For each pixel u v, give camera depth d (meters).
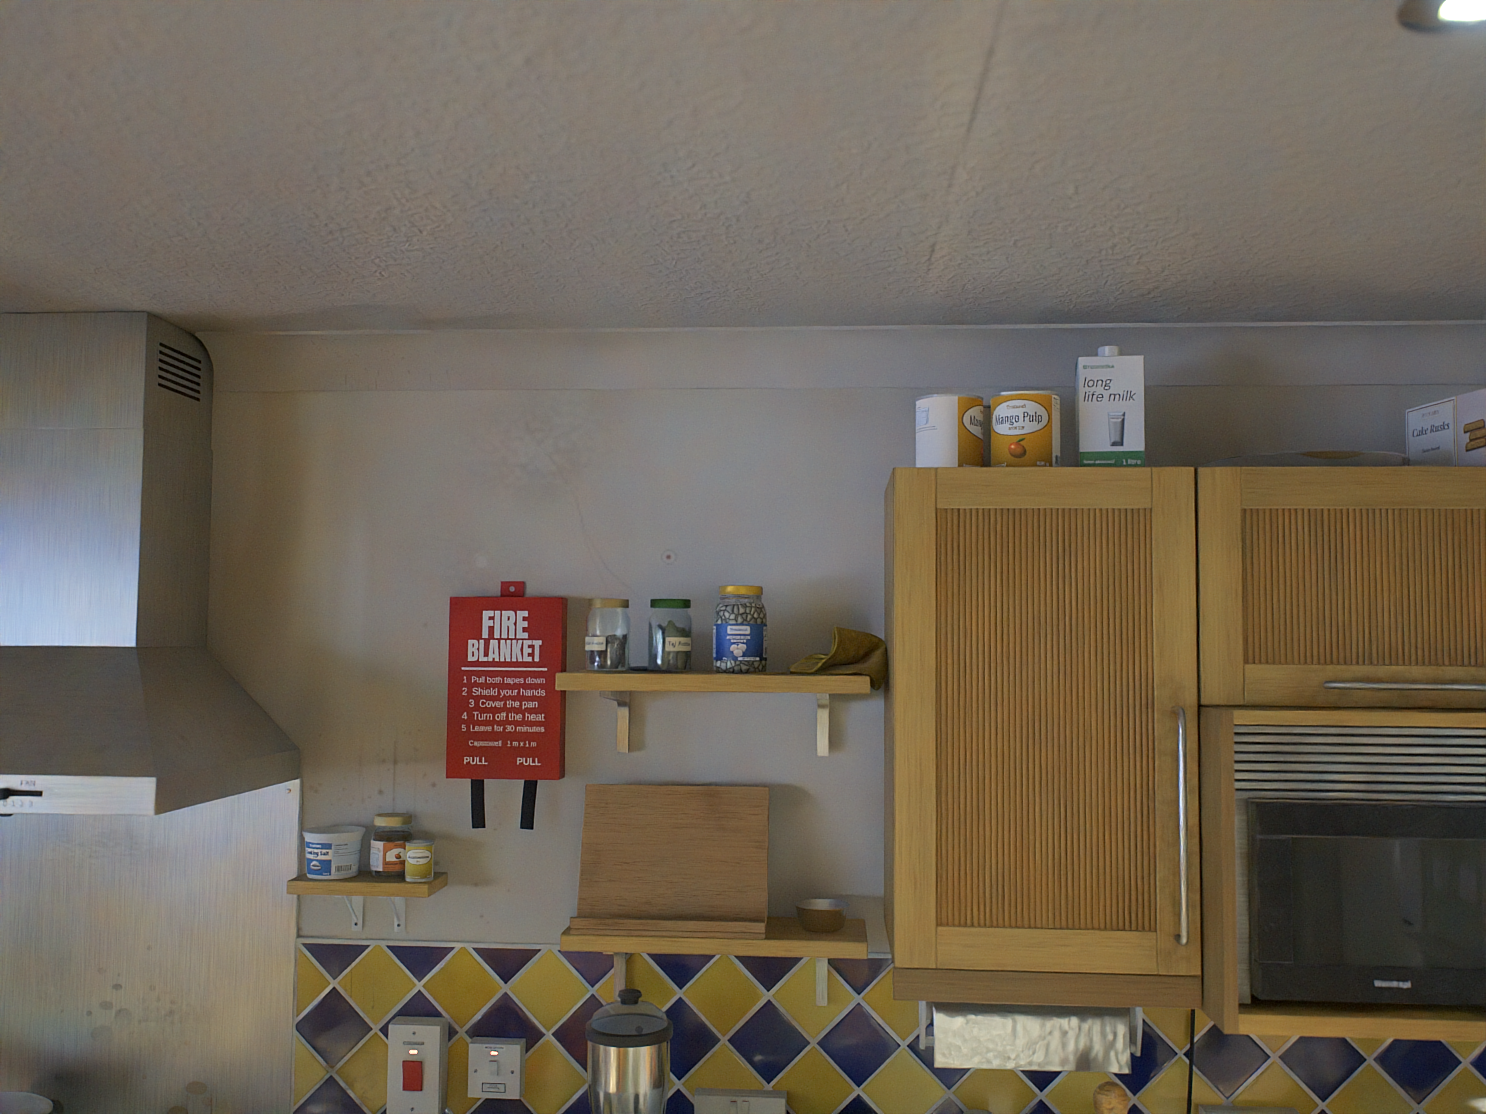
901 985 1.828
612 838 2.113
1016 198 1.519
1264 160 1.394
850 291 1.927
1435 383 2.139
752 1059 2.148
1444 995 1.702
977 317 2.073
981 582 1.856
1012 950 1.817
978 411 1.967
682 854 2.096
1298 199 1.514
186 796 1.840
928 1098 2.124
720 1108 2.114
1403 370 2.141
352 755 2.237
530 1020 2.179
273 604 2.265
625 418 2.240
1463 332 2.093
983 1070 2.120
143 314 2.072
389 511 2.260
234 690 2.210
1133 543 1.845
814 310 2.038
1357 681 1.806
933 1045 1.979
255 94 1.247
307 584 2.262
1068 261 1.767
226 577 2.274
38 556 2.055
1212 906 1.758
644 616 2.216
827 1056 2.141
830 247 1.713
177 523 2.163
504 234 1.670
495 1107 2.174
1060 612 1.846
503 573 2.238
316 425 2.279
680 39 1.125
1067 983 1.812
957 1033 1.959
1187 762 1.815
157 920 2.233
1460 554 1.811
